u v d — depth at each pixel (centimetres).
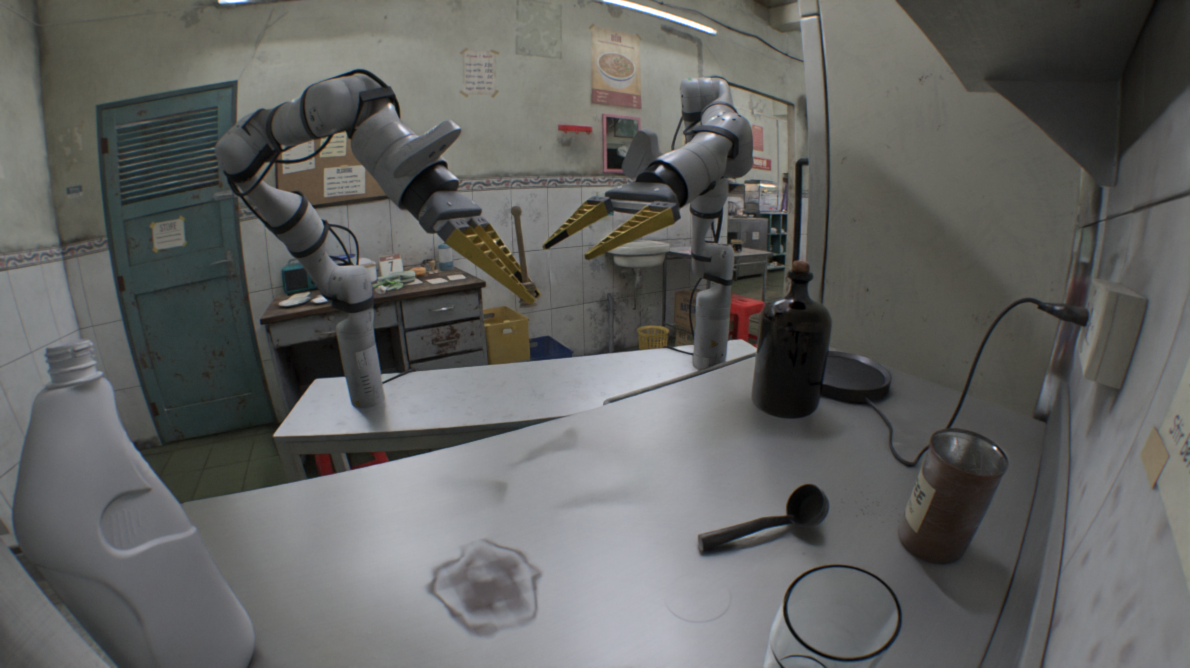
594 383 110.1
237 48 150.0
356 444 84.8
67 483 10.1
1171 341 10.9
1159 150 14.4
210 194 166.2
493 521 40.0
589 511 41.8
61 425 10.5
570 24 250.2
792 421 57.1
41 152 98.8
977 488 25.1
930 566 28.0
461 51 220.8
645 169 58.4
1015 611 17.5
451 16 210.1
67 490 10.0
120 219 136.9
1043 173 43.5
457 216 45.3
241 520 34.0
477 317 215.1
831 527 36.1
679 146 322.4
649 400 65.5
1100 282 21.4
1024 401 52.1
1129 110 21.7
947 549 27.1
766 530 37.2
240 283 188.0
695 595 30.6
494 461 50.2
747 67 341.6
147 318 157.9
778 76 366.1
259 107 168.6
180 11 123.6
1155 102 14.8
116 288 142.5
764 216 641.0
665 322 343.6
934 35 32.8
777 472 46.2
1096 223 41.4
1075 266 64.8
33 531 8.3
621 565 34.5
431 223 41.1
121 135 126.0
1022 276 50.6
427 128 225.4
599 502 43.1
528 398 102.3
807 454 49.0
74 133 109.2
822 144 82.2
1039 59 28.1
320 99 39.1
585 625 28.2
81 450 11.2
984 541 28.5
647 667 24.2
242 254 185.1
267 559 30.0
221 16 138.0
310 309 166.2
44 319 104.6
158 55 125.0
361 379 93.2
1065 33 21.4
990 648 17.9
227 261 176.7
